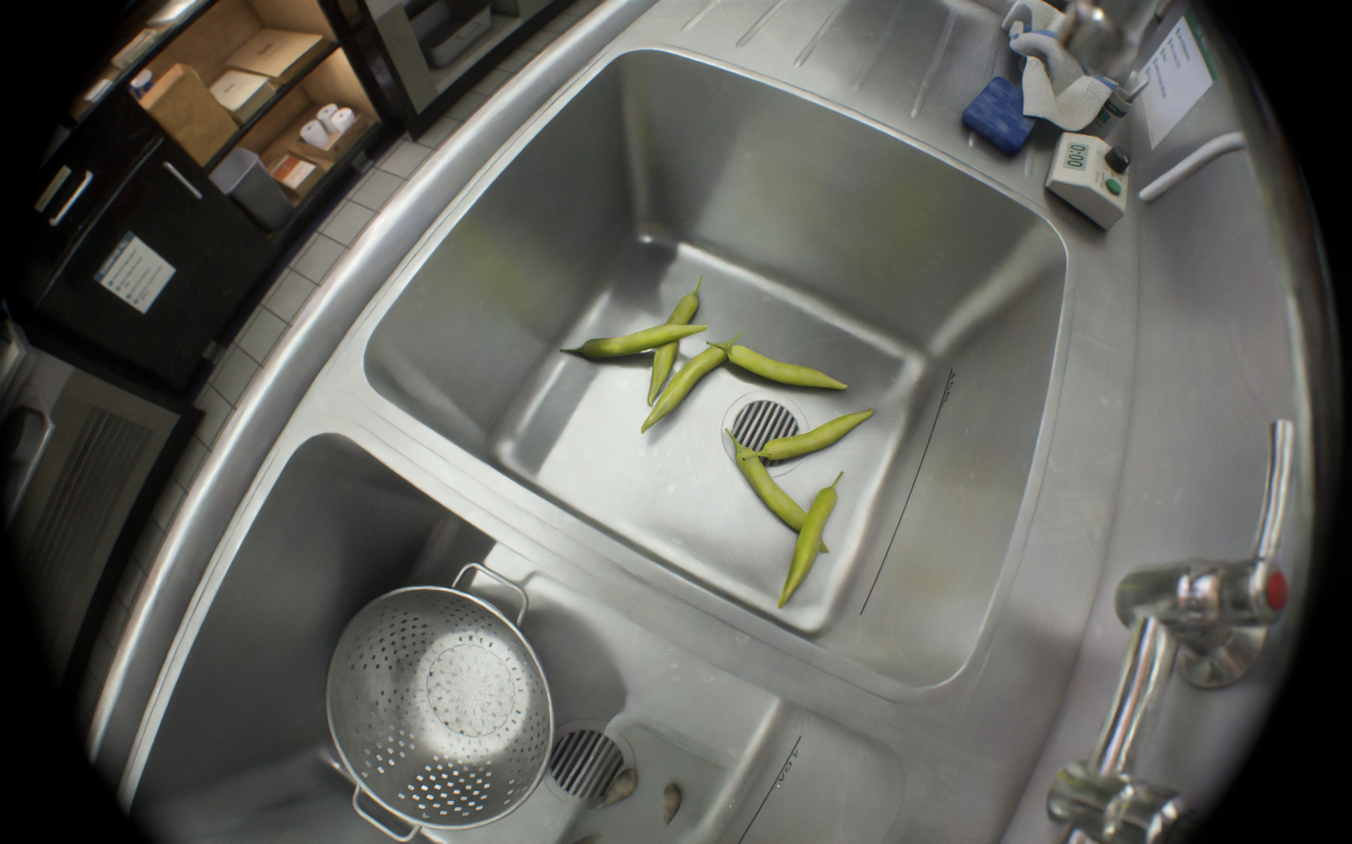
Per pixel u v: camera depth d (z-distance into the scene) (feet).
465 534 1.906
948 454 1.524
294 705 1.326
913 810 0.776
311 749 1.499
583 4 6.096
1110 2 0.295
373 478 1.339
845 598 1.783
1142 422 0.978
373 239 1.089
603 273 2.219
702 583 1.840
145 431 3.309
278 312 4.453
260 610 1.056
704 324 2.200
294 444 1.005
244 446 0.941
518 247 1.516
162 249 3.156
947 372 1.895
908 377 2.129
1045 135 1.361
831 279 2.048
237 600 0.965
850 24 1.510
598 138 1.602
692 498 1.962
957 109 1.371
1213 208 0.878
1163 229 1.097
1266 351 0.631
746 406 2.073
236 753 1.081
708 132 1.668
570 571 0.933
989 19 1.608
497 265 1.460
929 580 1.233
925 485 1.596
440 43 5.064
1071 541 0.942
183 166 3.000
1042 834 0.655
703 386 2.109
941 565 1.210
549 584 1.852
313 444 1.041
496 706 1.636
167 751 0.807
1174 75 1.139
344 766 1.575
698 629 0.901
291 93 4.760
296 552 1.132
